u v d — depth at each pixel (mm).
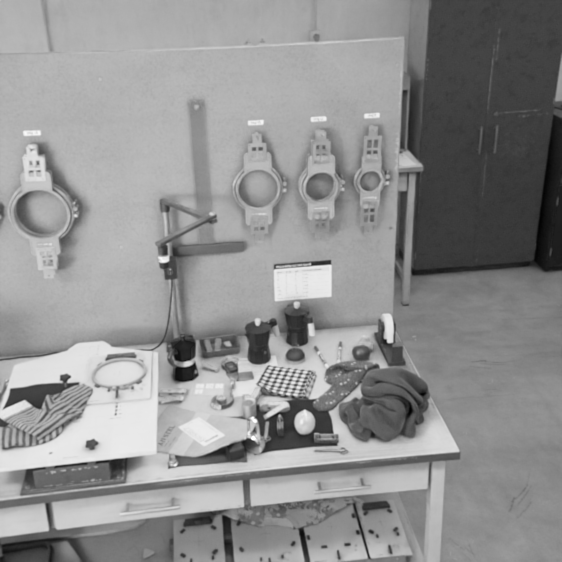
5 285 2871
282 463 2393
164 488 2351
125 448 2320
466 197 5254
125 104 2660
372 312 3098
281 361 2899
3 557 2661
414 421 2473
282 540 2864
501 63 4920
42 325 2952
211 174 2792
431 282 5394
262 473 2373
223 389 2746
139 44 5024
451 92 4954
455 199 5250
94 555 2874
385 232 2964
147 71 2626
